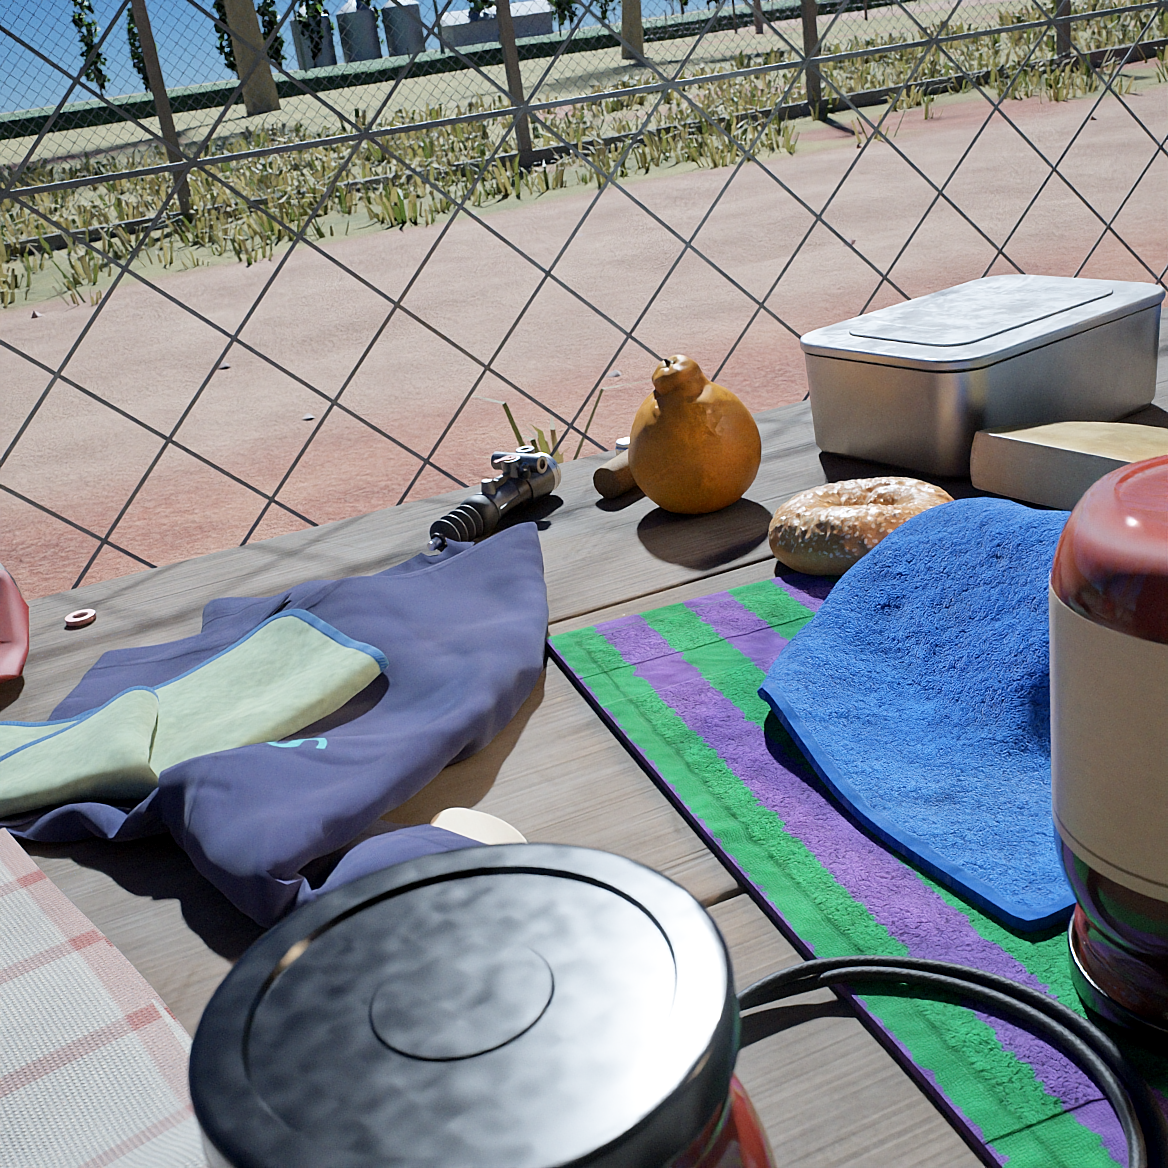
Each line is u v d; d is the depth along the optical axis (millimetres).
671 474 701
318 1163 158
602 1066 168
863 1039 349
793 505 637
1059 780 325
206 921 438
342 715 551
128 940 434
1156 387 827
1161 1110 306
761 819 441
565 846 212
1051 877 387
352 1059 175
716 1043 168
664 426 700
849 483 657
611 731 519
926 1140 316
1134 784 298
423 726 506
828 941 381
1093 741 305
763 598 604
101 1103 345
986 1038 338
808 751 459
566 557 696
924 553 525
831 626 522
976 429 704
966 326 742
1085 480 634
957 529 521
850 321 798
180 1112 333
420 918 202
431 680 547
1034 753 440
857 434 758
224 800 457
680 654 563
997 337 717
